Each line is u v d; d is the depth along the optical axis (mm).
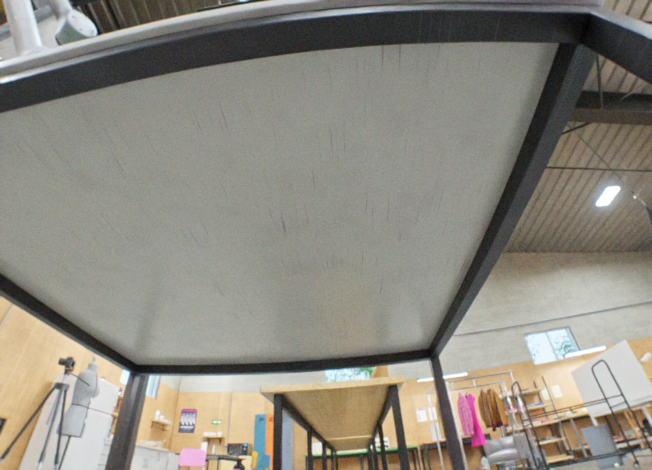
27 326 3839
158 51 300
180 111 391
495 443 5548
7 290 661
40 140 399
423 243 632
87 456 3709
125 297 745
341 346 1040
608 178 7167
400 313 871
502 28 297
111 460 922
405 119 420
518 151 465
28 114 367
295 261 655
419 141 448
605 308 8079
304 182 496
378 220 572
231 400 7578
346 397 1603
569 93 353
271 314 834
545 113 387
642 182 7058
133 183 475
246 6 316
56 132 392
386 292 774
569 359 7317
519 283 9002
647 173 6830
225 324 873
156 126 404
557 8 288
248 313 825
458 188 521
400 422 1333
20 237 555
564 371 7142
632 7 4354
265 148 445
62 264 630
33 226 533
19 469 3270
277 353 1066
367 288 754
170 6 5143
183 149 436
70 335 851
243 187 497
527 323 8152
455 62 360
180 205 518
